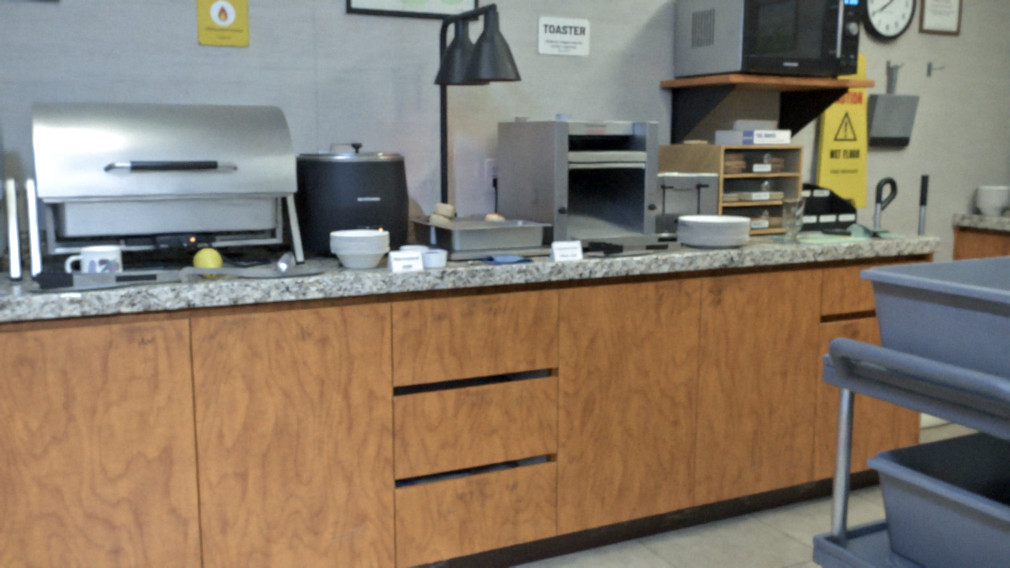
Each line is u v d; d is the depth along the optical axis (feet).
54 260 8.351
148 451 7.020
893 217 13.324
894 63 12.913
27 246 8.388
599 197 10.078
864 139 12.617
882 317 5.143
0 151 7.299
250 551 7.482
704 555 9.142
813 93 11.606
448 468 8.176
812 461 10.167
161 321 6.931
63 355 6.664
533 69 10.463
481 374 8.192
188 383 7.081
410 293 7.955
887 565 5.269
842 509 5.411
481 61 8.404
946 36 13.290
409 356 7.862
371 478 7.863
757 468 9.812
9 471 6.613
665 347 9.051
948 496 4.876
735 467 9.673
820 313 9.918
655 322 8.955
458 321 8.020
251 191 7.665
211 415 7.192
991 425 4.411
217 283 7.040
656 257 8.767
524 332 8.326
